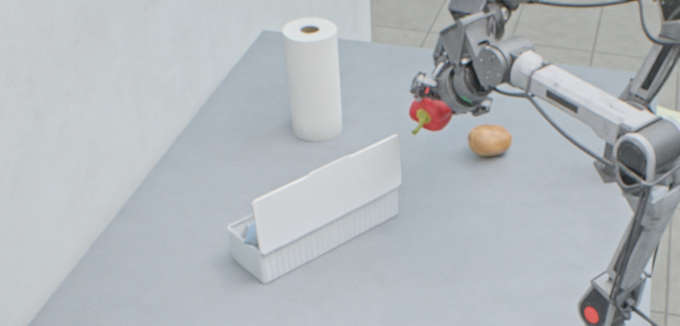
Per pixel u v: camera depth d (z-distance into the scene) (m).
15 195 1.587
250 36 2.486
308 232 1.594
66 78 1.679
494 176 1.869
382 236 1.707
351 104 2.076
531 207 1.790
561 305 1.573
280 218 1.531
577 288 1.609
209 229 1.709
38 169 1.640
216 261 1.638
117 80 1.854
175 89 2.107
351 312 1.545
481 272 1.635
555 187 1.845
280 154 1.910
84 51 1.722
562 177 1.873
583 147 1.229
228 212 1.751
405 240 1.700
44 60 1.606
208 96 2.286
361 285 1.599
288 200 1.524
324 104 1.897
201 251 1.658
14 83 1.535
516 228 1.737
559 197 1.819
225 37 2.329
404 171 1.874
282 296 1.571
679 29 1.637
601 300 1.338
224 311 1.538
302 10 2.855
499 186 1.843
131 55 1.891
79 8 1.684
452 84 1.419
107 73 1.813
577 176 1.878
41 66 1.600
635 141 1.153
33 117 1.601
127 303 1.547
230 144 1.934
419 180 1.851
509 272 1.637
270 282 1.598
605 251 1.691
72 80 1.699
